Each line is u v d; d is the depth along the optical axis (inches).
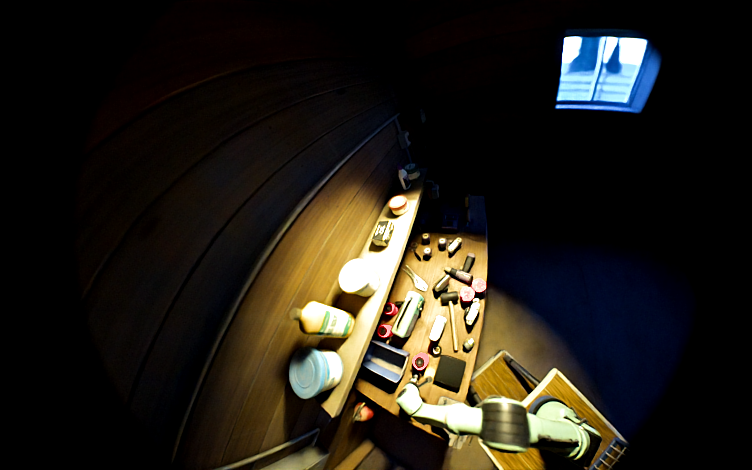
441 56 33.25
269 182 12.30
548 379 11.53
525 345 35.30
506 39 21.11
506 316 44.84
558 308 36.01
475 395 27.56
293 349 14.50
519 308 44.08
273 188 12.77
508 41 21.32
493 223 72.41
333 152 19.18
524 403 11.16
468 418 7.11
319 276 18.86
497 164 59.50
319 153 17.18
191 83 4.11
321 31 11.67
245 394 8.14
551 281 42.82
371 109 25.26
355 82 20.11
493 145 53.34
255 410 8.34
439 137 61.48
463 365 20.23
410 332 27.90
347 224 23.25
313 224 17.73
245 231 10.68
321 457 11.84
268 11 5.62
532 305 42.09
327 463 14.64
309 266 17.57
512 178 61.06
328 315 14.37
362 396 28.44
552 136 36.87
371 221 29.00
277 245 13.73
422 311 31.59
